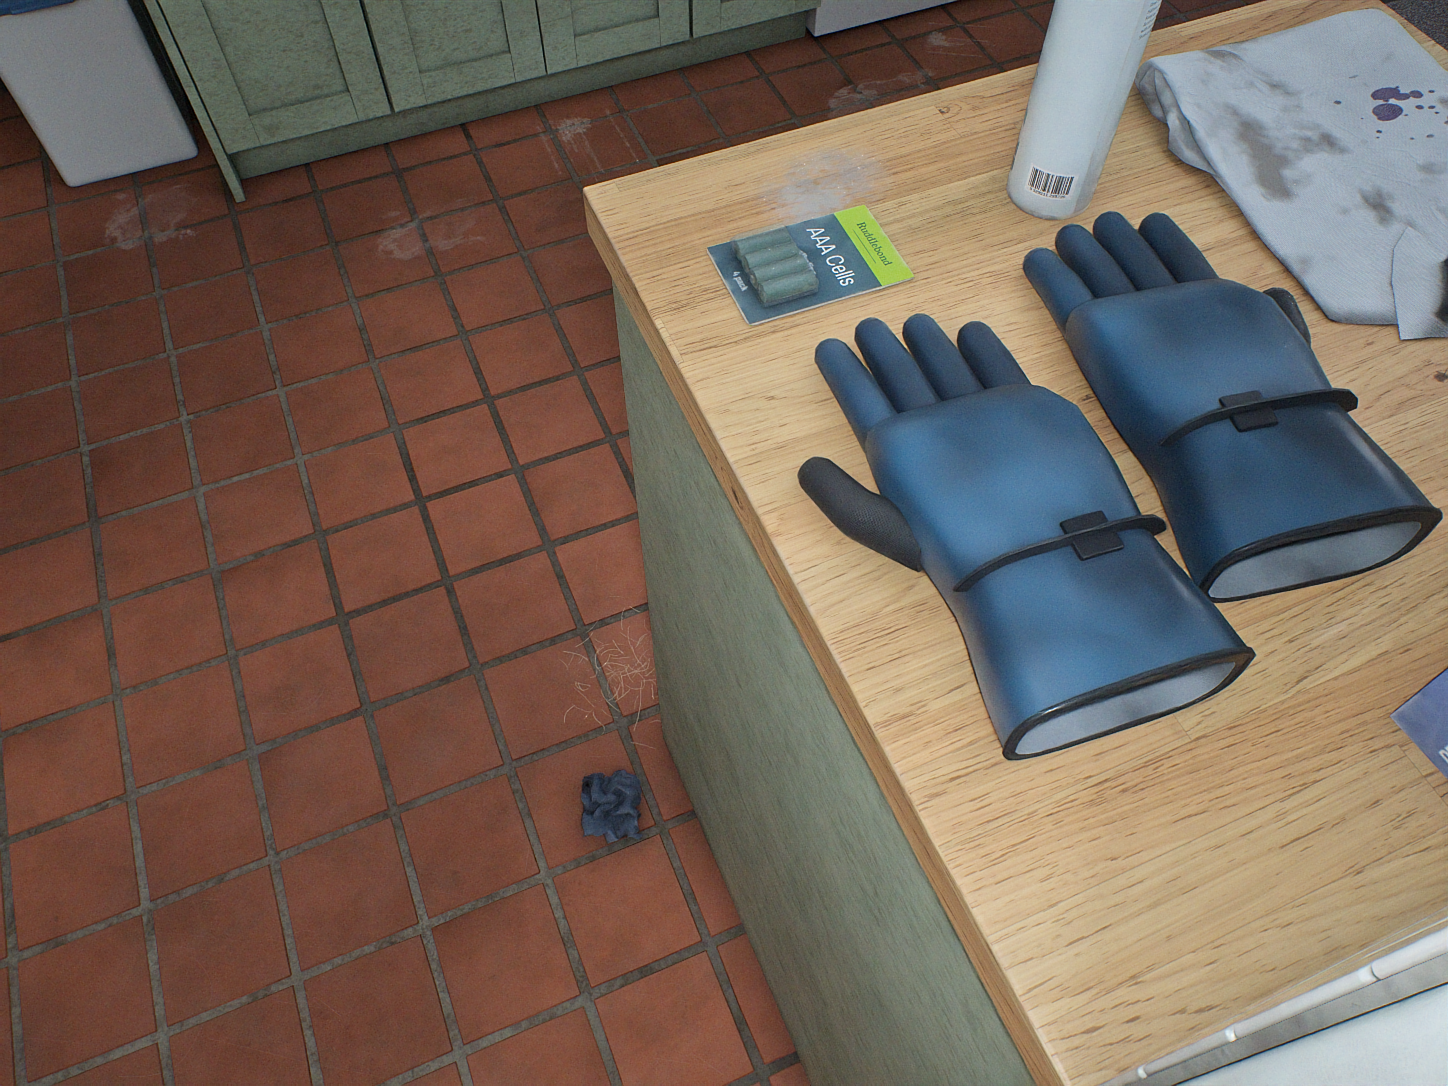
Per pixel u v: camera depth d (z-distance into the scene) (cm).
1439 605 56.5
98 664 154.6
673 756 144.6
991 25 240.2
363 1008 129.7
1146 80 78.2
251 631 157.5
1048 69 65.4
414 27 196.1
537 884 137.9
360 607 159.8
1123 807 50.6
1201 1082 31.4
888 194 74.1
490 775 145.8
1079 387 64.7
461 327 190.6
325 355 186.8
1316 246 69.6
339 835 141.3
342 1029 128.5
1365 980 24.5
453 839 140.9
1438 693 49.8
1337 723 52.9
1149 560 51.0
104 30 190.9
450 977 131.6
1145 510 59.8
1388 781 51.3
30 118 197.5
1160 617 49.0
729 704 91.8
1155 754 52.1
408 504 170.0
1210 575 53.2
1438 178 73.5
